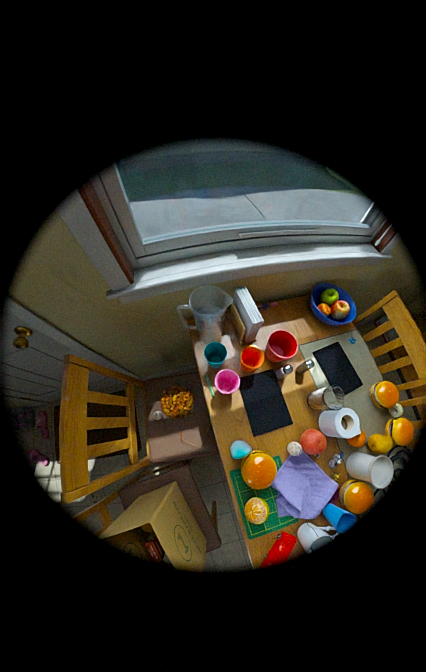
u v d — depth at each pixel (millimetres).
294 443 490
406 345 567
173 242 457
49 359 691
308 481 480
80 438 424
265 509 406
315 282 710
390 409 551
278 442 532
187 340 923
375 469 397
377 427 539
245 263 509
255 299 728
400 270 748
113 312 560
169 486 660
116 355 853
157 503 508
